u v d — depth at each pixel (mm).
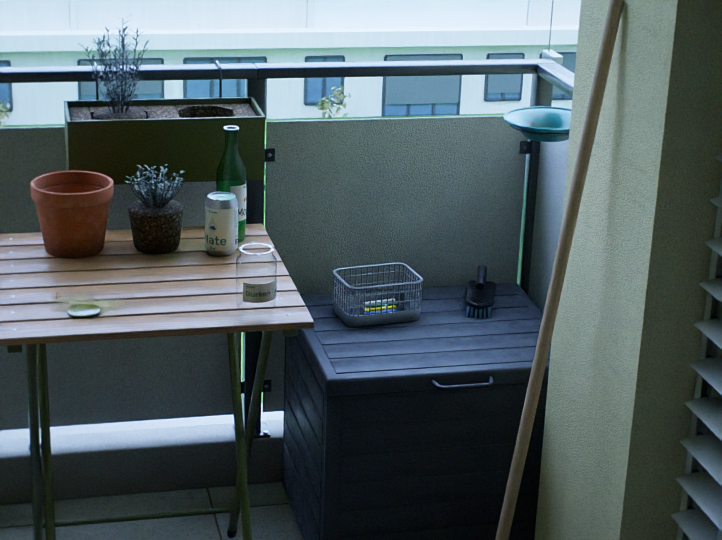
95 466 3388
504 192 3427
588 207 2673
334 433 2931
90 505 3381
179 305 2623
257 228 3037
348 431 2934
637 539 2613
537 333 3135
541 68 3290
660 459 2566
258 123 3038
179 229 2878
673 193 2392
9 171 3145
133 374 3370
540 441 3046
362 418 2931
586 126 2534
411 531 3050
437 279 3464
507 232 3464
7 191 3159
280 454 3487
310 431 3077
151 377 3383
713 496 2480
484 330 3135
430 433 2979
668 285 2449
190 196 3256
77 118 3011
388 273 3430
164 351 3368
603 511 2669
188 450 3428
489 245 3465
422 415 2960
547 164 3340
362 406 2922
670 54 2312
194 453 3434
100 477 3400
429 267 3449
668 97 2332
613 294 2579
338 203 3342
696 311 2479
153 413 3415
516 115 3012
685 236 2425
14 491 3363
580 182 2563
